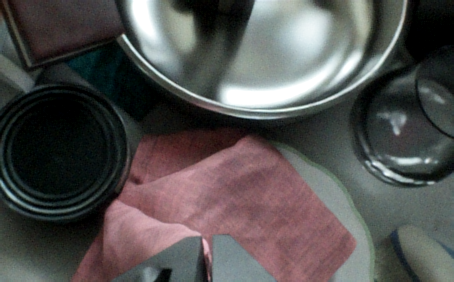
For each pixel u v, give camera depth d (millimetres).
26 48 272
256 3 373
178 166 328
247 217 327
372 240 348
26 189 306
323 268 324
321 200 333
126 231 229
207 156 331
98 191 310
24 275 323
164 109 358
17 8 262
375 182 358
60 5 272
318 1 379
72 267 327
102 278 311
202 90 351
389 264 339
